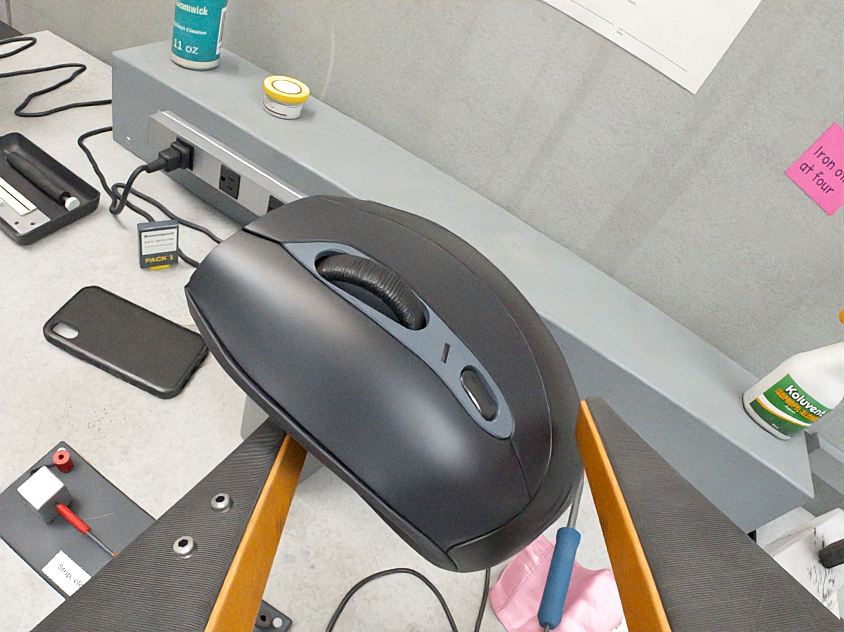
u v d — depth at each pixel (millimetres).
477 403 89
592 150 563
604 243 621
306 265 85
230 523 77
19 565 312
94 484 365
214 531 75
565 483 109
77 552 328
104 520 351
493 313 103
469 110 600
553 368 115
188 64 594
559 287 565
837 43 387
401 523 82
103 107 709
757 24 414
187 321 517
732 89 459
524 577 458
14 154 548
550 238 635
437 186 616
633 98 511
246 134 554
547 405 106
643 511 76
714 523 72
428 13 551
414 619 401
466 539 87
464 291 100
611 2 464
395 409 81
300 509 431
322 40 626
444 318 92
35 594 305
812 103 429
